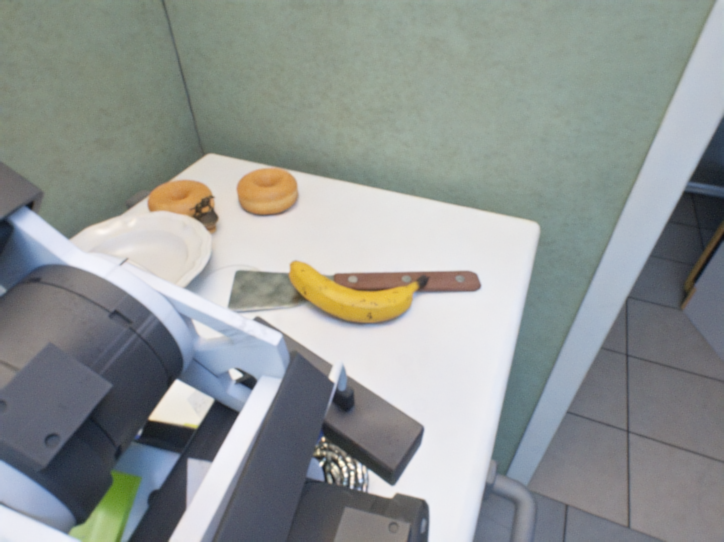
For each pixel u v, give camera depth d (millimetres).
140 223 629
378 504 166
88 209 717
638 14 523
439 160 733
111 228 618
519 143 667
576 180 668
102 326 128
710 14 493
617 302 755
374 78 690
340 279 566
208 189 687
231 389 176
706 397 1437
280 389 142
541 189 697
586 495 1217
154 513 153
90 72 663
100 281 134
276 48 722
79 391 110
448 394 460
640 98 574
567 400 944
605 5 530
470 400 455
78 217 704
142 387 135
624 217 663
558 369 900
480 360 491
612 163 634
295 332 523
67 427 106
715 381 1481
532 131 649
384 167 780
